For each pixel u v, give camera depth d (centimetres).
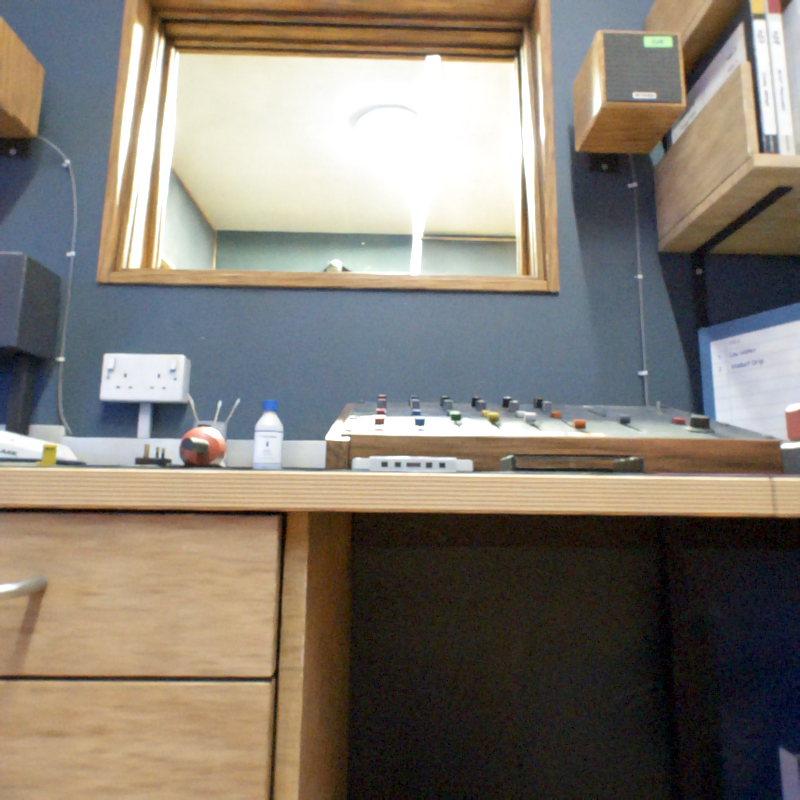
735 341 97.0
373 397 107.6
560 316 111.0
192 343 108.5
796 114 88.8
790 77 90.3
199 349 108.3
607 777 98.0
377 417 64.3
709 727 99.7
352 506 41.6
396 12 127.9
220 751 39.8
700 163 97.9
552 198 114.1
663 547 97.2
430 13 128.0
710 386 100.5
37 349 100.5
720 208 95.2
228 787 39.5
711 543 98.8
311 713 47.9
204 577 41.7
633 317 111.4
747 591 103.5
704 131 96.8
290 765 41.4
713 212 96.6
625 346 110.4
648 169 116.5
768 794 98.1
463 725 98.8
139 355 103.7
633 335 110.8
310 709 47.2
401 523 98.2
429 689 99.6
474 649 100.8
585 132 105.3
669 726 94.2
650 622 102.3
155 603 41.3
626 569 103.6
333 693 67.6
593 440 60.2
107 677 41.4
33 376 101.6
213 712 40.2
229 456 102.9
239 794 39.4
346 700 90.0
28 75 106.0
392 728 98.4
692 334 111.1
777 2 88.9
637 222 114.4
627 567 103.7
